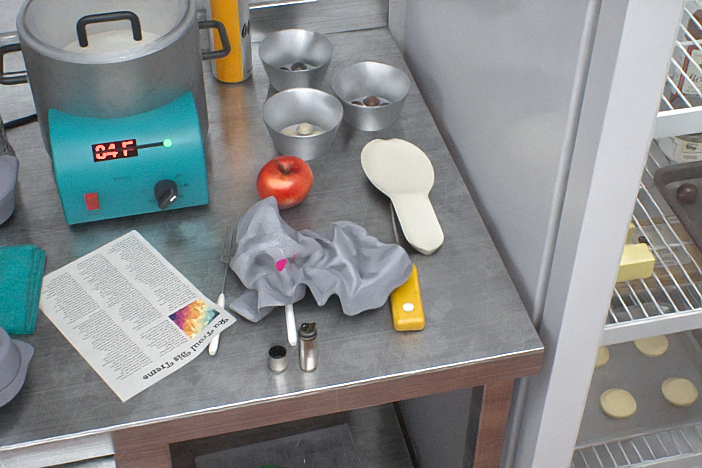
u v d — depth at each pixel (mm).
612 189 1024
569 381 1220
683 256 1814
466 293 1205
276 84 1472
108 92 1223
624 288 1780
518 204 1221
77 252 1249
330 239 1230
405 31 1594
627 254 1359
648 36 909
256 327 1166
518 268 1256
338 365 1128
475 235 1275
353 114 1399
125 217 1294
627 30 899
